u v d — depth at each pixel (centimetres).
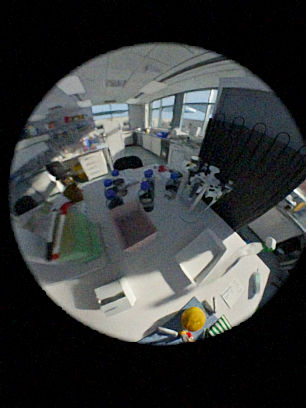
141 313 17.7
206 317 15.2
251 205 36.1
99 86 111.8
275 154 20.0
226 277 28.0
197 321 12.8
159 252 39.5
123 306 16.0
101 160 197.5
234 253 37.0
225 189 30.9
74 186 53.1
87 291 19.7
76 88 83.2
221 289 24.1
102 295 17.3
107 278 26.7
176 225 51.6
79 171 197.8
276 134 16.3
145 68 74.7
